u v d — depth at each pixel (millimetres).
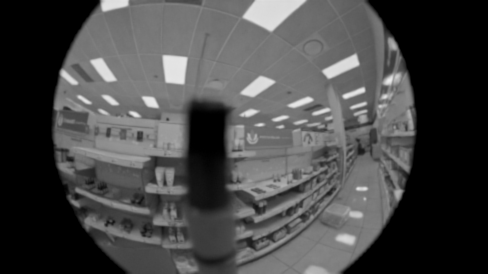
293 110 5471
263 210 959
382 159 1170
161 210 698
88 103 2542
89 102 2504
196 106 83
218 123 83
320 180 1528
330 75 2270
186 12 1007
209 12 1083
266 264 579
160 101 4122
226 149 81
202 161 74
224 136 82
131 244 396
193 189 71
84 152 324
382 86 1094
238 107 5178
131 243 411
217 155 78
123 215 548
